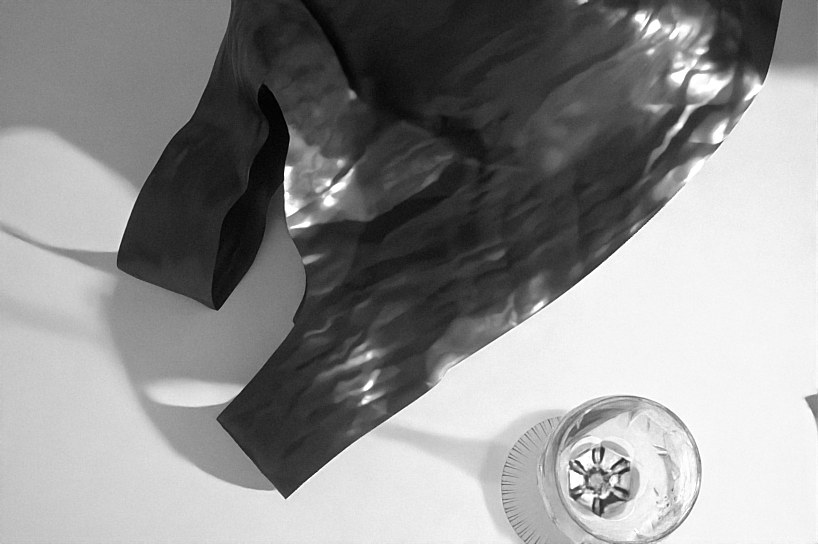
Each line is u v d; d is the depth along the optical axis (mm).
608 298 888
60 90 903
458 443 876
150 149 898
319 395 857
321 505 871
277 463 859
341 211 886
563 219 891
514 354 883
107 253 890
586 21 834
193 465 874
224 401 879
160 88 903
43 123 900
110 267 889
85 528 868
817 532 871
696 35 868
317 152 870
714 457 876
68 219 892
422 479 873
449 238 886
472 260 881
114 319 885
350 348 868
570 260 889
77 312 885
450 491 873
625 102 875
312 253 872
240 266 886
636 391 881
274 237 892
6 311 885
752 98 897
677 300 888
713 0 879
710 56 880
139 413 877
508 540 869
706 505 872
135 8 910
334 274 872
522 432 877
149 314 885
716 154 900
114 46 907
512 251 887
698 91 885
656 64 865
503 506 872
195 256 859
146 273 869
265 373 861
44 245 890
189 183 869
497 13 848
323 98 872
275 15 865
